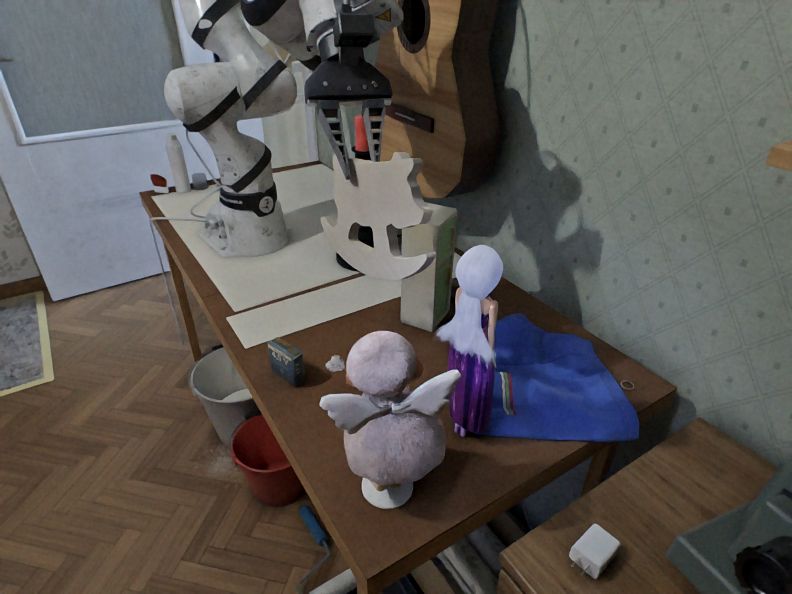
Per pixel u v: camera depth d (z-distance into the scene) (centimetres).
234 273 108.8
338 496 63.5
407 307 92.0
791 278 66.7
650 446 93.7
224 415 158.2
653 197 79.5
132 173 236.0
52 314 234.0
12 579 134.0
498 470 67.1
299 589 129.4
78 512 150.3
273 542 143.1
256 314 96.0
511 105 98.6
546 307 99.4
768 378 72.7
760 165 66.0
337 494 63.8
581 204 91.3
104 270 248.2
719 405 80.1
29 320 229.6
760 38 62.2
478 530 138.7
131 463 165.1
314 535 140.8
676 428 87.9
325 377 81.8
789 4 59.0
